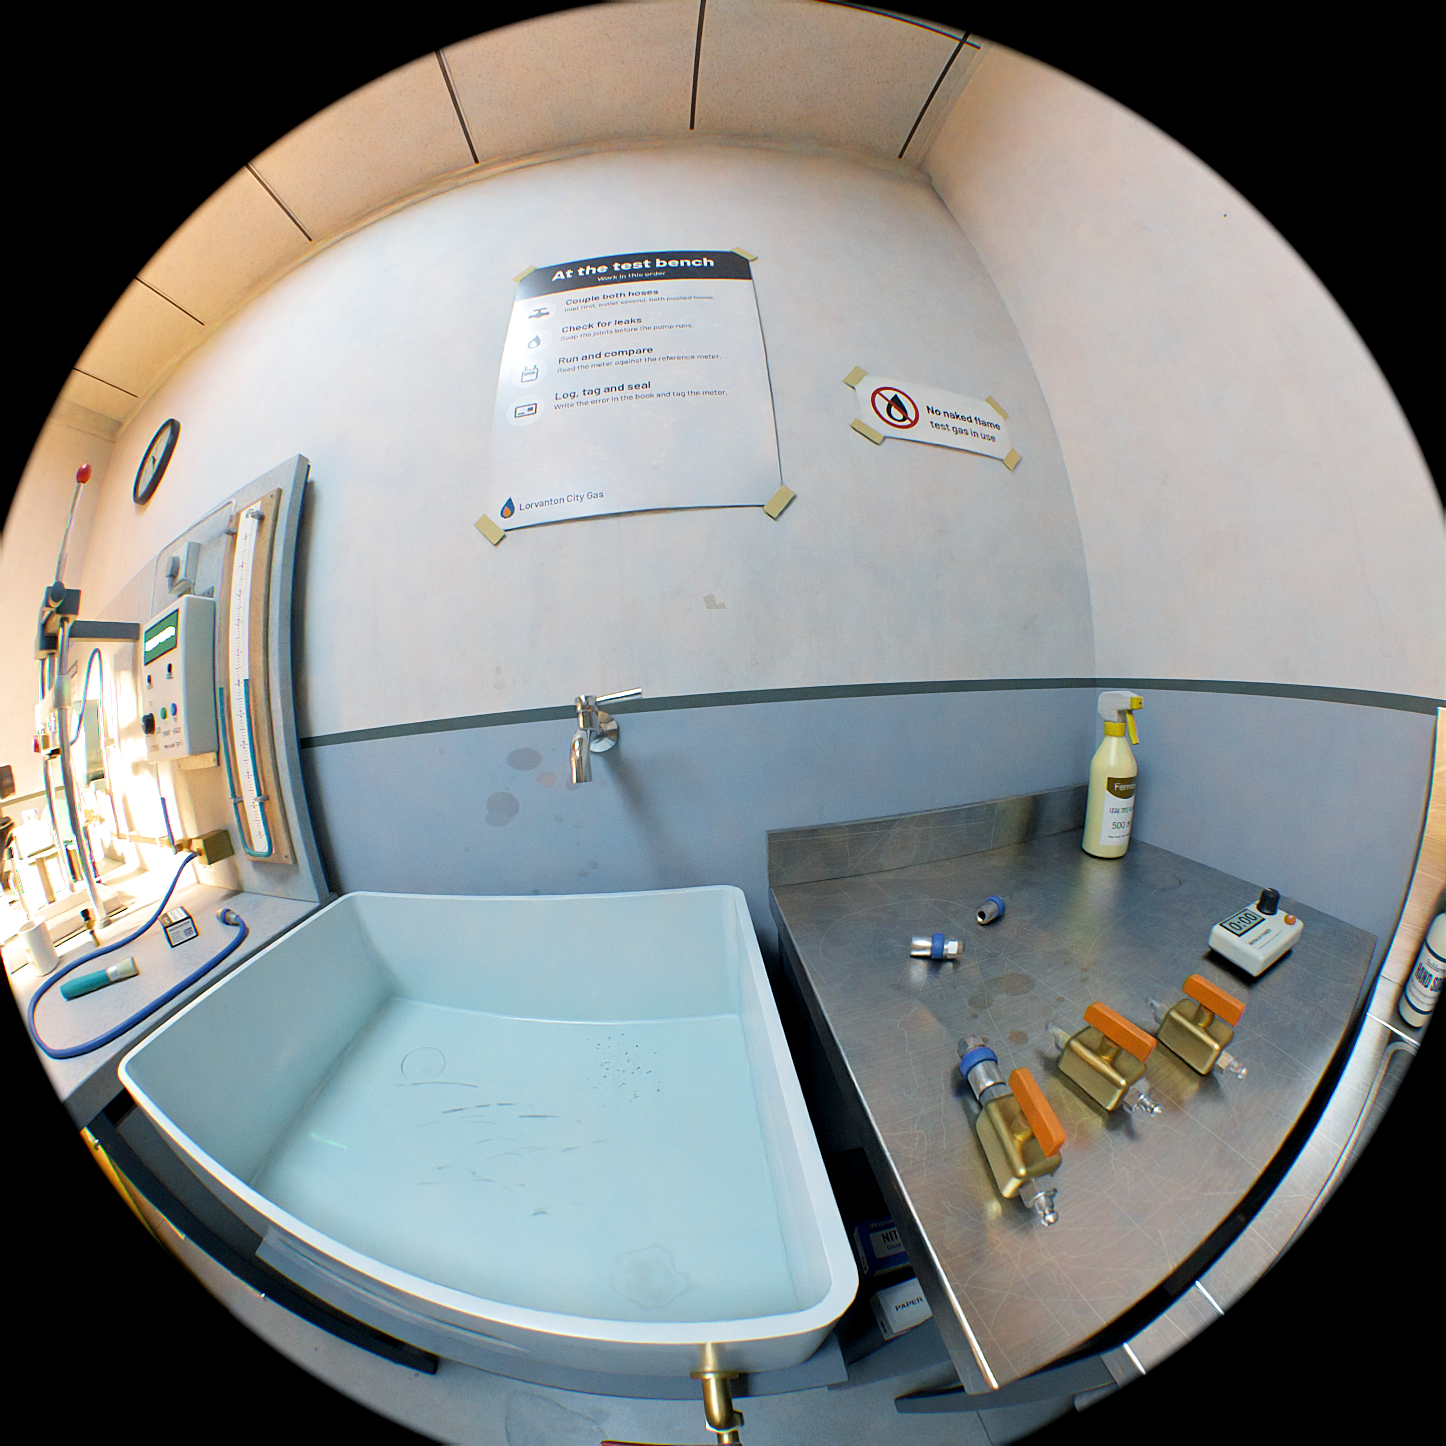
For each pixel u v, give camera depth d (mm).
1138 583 492
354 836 550
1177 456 333
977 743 619
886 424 544
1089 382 434
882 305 512
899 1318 241
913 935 387
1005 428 555
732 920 550
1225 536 300
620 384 504
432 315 438
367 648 520
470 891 579
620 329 487
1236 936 203
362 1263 56
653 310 485
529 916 533
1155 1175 83
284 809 470
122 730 379
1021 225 328
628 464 523
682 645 565
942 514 571
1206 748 400
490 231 406
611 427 513
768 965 633
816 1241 128
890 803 617
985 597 593
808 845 582
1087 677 628
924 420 547
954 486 567
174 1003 164
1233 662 336
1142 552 467
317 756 529
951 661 600
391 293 407
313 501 470
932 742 612
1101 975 278
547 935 538
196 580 390
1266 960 159
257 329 330
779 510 550
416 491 497
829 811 610
